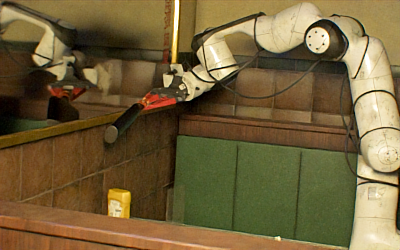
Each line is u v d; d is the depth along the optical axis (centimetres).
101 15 197.9
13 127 160.6
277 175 258.8
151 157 249.5
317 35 179.4
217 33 206.2
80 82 189.7
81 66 189.4
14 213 114.8
